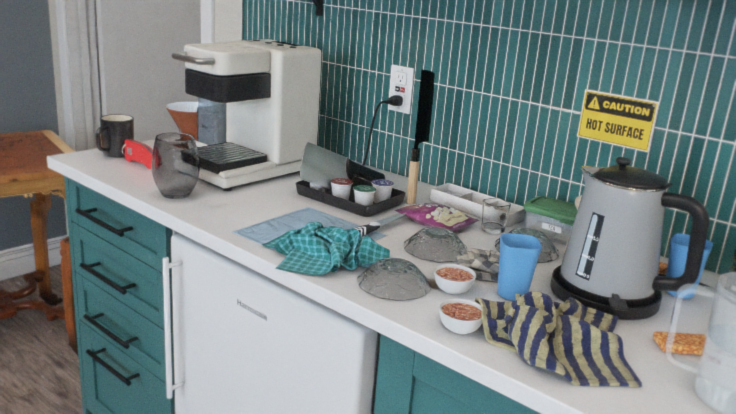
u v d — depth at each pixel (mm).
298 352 1234
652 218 1057
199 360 1466
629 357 976
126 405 1794
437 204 1459
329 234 1280
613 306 1038
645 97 1317
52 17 2806
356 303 1071
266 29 1978
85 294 1810
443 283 1109
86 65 2830
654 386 910
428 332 1002
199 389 1491
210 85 1485
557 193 1482
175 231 1490
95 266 1744
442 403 1056
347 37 1782
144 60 2983
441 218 1398
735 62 1203
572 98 1414
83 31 2781
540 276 1220
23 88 2818
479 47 1533
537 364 902
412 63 1662
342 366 1163
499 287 1124
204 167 1560
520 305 988
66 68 2789
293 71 1580
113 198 1509
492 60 1517
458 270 1154
